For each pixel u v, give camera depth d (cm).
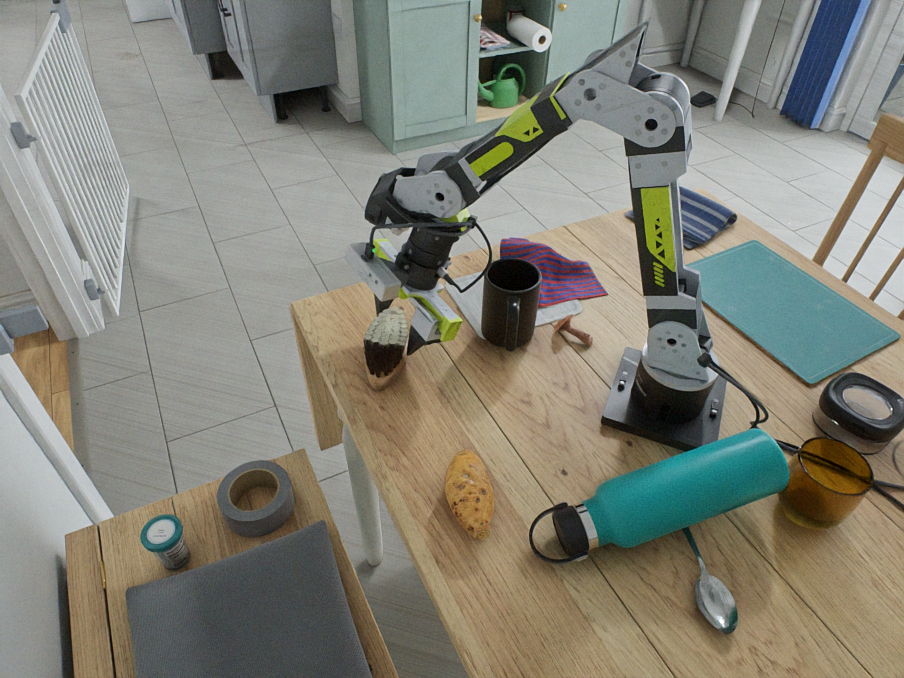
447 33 267.2
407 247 80.0
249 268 227.5
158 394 182.3
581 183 277.8
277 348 197.3
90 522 123.4
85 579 93.9
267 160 288.2
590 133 315.4
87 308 194.6
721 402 82.1
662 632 61.6
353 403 82.8
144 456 166.0
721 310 97.4
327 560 93.0
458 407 82.6
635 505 64.1
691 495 64.4
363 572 143.7
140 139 302.3
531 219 255.2
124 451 167.1
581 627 61.8
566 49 299.3
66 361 191.2
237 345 198.0
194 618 84.6
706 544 68.7
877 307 99.6
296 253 234.9
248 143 300.5
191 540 99.1
